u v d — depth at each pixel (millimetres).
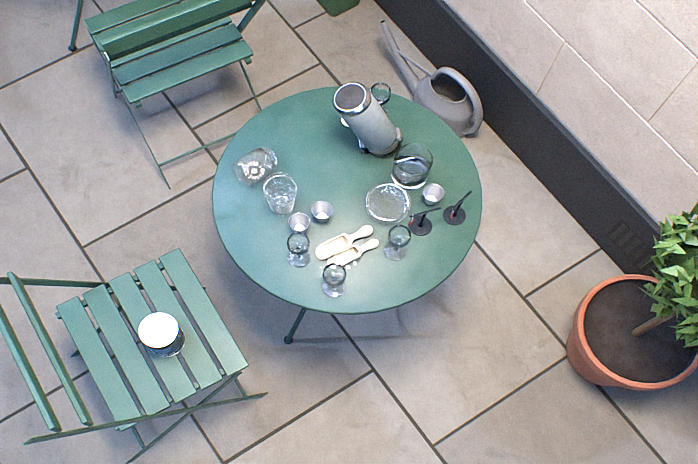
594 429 2313
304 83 2746
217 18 2012
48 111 2684
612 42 1931
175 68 2233
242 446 2277
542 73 2262
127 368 1907
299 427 2298
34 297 2433
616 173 2238
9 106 2688
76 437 2275
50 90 2716
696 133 1865
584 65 2076
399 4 2727
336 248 1748
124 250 2497
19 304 2424
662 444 2301
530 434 2303
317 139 1857
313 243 1757
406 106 1895
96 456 2257
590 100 2143
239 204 1789
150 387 1890
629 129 2072
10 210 2543
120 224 2533
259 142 1851
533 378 2372
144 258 2488
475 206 1799
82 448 2264
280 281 1721
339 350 2389
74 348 2375
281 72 2762
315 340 2400
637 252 2355
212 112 2695
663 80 1856
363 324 2421
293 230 1735
